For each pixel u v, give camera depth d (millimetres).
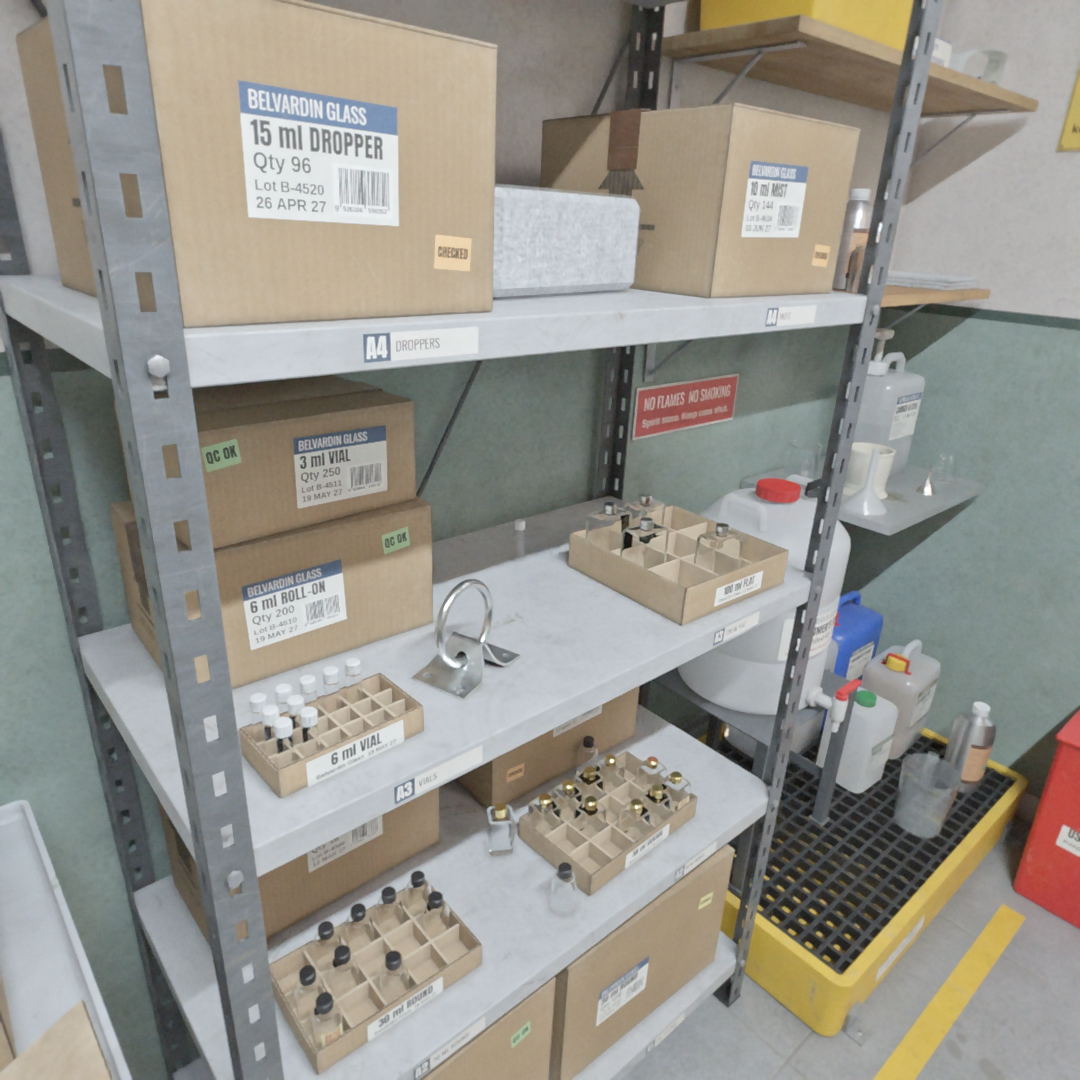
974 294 1678
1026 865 1729
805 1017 1444
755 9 1131
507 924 1035
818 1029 1427
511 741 789
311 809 660
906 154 922
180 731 554
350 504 851
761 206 852
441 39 536
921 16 887
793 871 1613
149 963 1113
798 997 1444
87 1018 460
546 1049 1138
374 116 520
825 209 932
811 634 1182
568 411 1344
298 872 996
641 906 1104
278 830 636
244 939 638
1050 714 1887
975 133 1728
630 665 896
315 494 815
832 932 1475
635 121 871
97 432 868
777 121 826
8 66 721
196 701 540
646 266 906
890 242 963
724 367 1601
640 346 1412
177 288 448
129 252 426
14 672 891
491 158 592
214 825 582
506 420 1258
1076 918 1675
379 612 909
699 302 802
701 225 836
